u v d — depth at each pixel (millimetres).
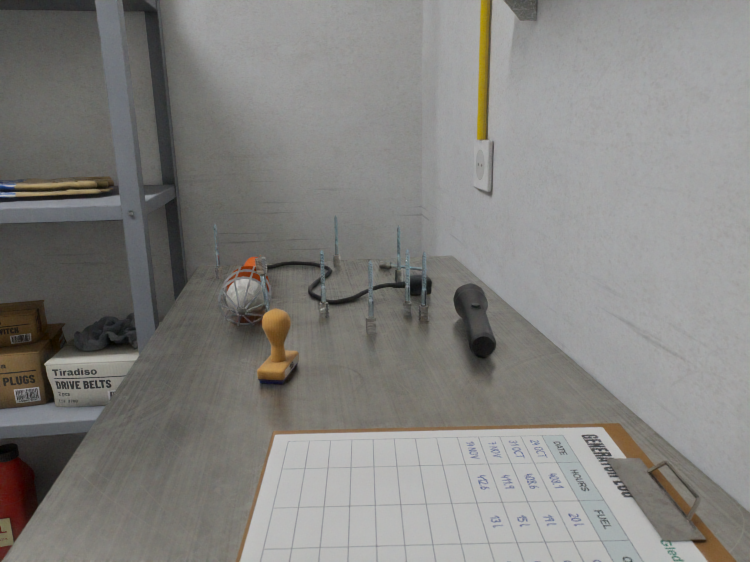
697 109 493
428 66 1456
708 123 481
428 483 480
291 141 1531
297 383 676
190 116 1488
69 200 1228
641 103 571
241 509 460
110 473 510
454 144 1249
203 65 1463
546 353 749
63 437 1649
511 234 937
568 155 728
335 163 1558
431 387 660
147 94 1464
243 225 1568
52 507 467
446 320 876
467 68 1132
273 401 634
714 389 488
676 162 523
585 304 702
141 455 536
